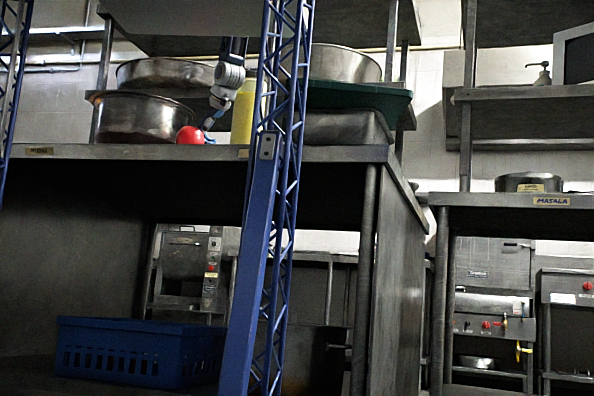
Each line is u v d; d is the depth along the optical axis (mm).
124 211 2726
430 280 4598
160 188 2192
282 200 884
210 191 2166
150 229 2880
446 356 2397
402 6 2194
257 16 1359
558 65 2113
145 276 2841
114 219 2643
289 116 905
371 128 1526
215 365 1769
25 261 2155
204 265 4648
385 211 1513
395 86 2041
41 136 5989
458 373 4501
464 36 2374
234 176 1886
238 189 2086
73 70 5987
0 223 2042
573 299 3762
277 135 895
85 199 2465
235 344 778
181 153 1612
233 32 1447
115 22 2524
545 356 3782
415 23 2301
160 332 1582
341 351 1589
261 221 842
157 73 2207
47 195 2246
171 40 2640
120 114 1732
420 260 2368
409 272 2035
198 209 2596
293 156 952
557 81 2104
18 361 1967
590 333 4309
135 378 1595
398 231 1749
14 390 2796
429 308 4563
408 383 2096
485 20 2248
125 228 2724
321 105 1521
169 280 4896
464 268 4064
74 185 2281
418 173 4862
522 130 2264
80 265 2437
